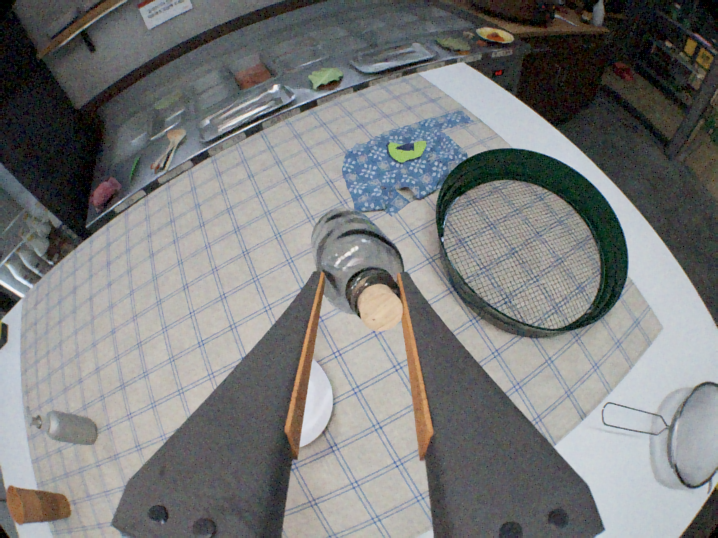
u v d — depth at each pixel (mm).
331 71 941
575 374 439
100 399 495
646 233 534
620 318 466
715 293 1212
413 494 395
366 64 949
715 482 258
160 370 517
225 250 618
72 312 599
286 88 902
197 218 667
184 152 847
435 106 756
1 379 529
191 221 666
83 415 480
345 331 520
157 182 830
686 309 443
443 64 953
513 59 1050
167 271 613
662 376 401
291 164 704
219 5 979
